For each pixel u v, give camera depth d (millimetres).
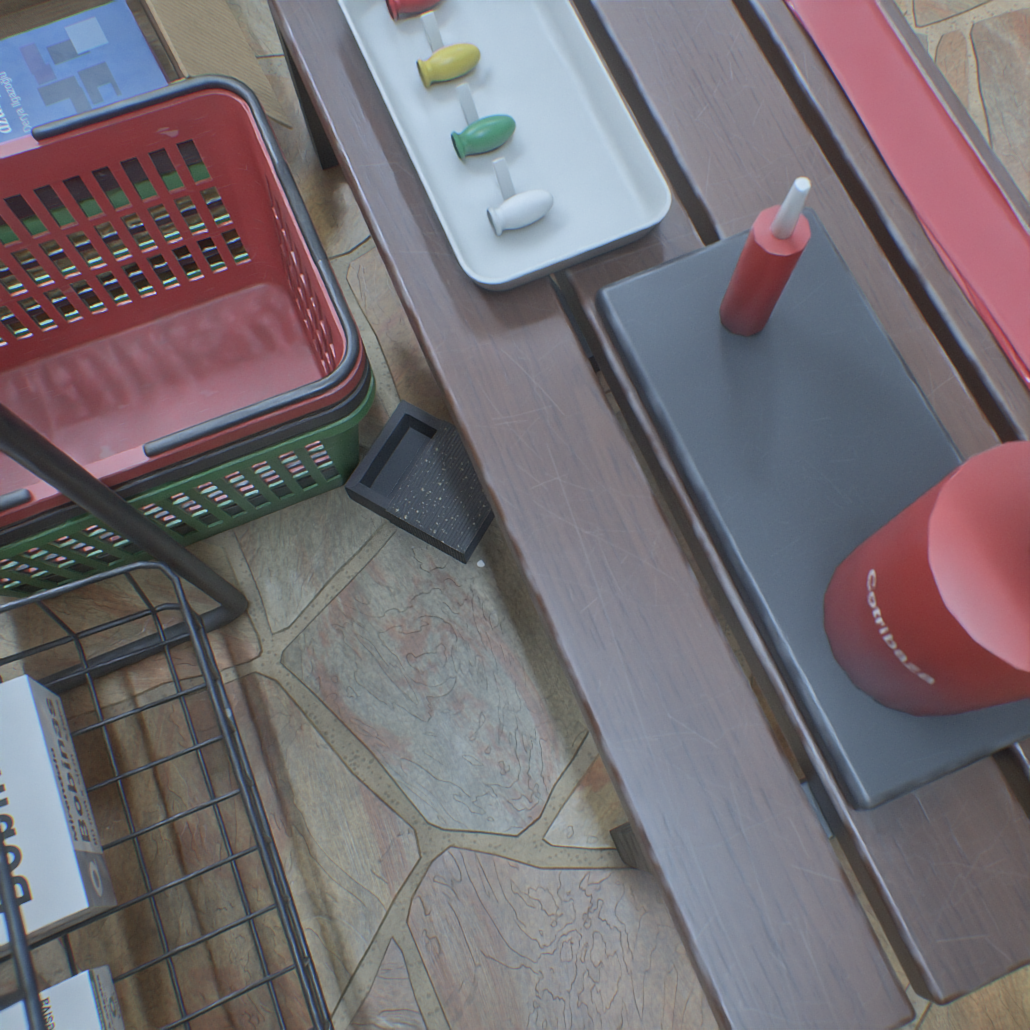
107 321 959
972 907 468
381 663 938
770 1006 454
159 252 911
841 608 462
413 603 956
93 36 1074
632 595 511
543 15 620
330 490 991
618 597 511
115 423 948
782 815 479
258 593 959
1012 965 461
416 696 928
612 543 520
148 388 960
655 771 484
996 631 356
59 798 663
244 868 881
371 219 580
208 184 868
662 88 610
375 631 947
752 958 460
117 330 974
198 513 884
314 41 617
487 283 542
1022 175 1116
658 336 536
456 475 951
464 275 569
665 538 521
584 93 603
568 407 544
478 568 968
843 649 468
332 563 967
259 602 957
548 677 936
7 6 1146
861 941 463
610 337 558
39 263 869
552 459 534
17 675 930
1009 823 480
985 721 475
